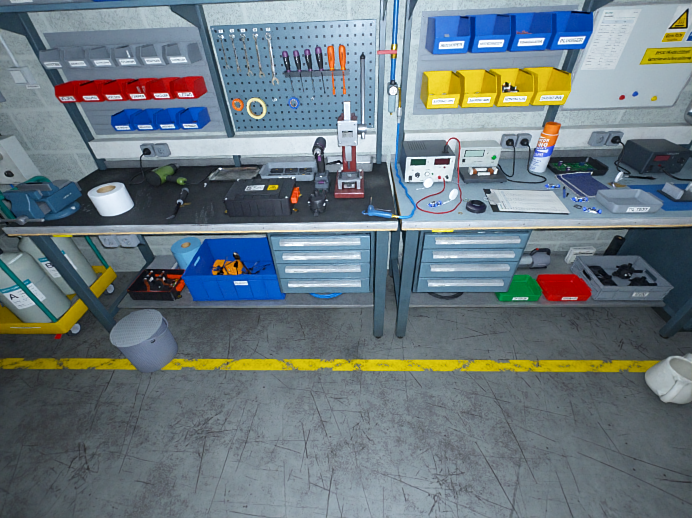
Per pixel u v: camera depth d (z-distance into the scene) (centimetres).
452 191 149.0
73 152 196.5
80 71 167.1
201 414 165.5
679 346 187.2
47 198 146.0
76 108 178.1
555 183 162.1
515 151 185.9
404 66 157.5
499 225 137.7
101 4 124.6
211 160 194.3
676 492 132.8
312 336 202.2
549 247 232.9
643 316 205.4
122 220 148.2
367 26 150.6
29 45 161.2
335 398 169.7
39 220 138.1
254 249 224.9
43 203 146.2
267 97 171.4
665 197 146.7
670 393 152.1
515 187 160.2
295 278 168.4
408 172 163.3
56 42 159.2
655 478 136.9
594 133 172.0
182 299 205.7
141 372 186.2
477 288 168.6
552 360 182.9
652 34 150.2
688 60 156.3
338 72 162.5
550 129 159.6
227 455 149.8
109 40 158.1
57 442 157.1
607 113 174.1
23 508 136.4
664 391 159.9
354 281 166.3
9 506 137.1
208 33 154.2
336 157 188.9
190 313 221.3
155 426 161.5
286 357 190.7
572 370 177.6
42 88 173.8
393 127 181.9
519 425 155.8
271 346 197.3
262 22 152.6
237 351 195.3
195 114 178.1
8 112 182.4
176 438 156.6
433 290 170.4
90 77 168.8
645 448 146.0
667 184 147.4
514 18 134.4
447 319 209.1
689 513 127.3
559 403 163.5
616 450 145.8
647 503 130.3
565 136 175.3
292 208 149.2
